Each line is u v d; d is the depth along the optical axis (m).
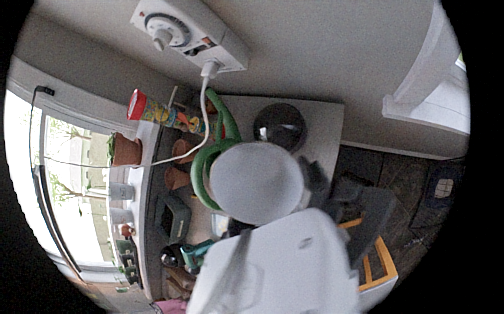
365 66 0.166
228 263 0.053
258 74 0.342
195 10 0.146
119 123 0.411
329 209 0.073
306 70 0.256
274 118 0.257
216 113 0.512
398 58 0.104
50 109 0.209
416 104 0.133
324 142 0.299
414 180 0.420
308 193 0.285
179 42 0.185
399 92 0.150
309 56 0.212
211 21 0.169
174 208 0.431
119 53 0.377
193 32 0.169
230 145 0.330
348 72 0.204
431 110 0.100
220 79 0.446
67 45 0.195
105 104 0.359
